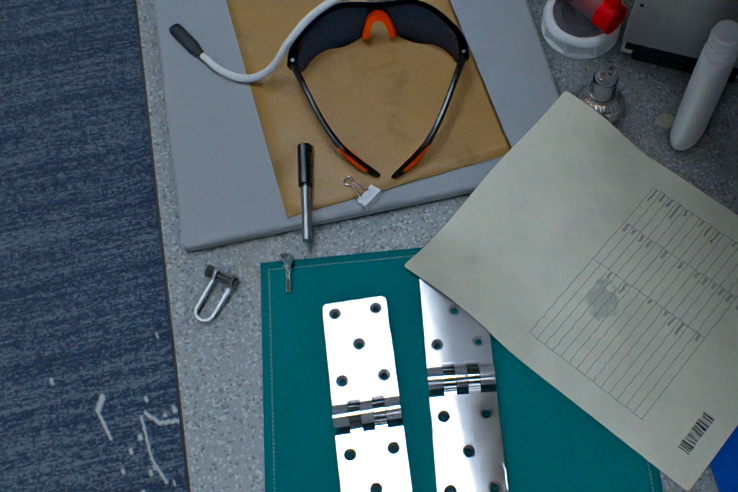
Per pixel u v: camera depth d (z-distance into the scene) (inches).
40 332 62.68
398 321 29.09
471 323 28.74
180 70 32.76
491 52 32.94
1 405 60.54
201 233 30.01
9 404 60.57
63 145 68.97
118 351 62.04
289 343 28.80
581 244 30.12
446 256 29.83
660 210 30.67
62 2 74.74
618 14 31.83
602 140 31.43
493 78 32.47
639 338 28.72
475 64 32.69
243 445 27.53
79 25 73.73
